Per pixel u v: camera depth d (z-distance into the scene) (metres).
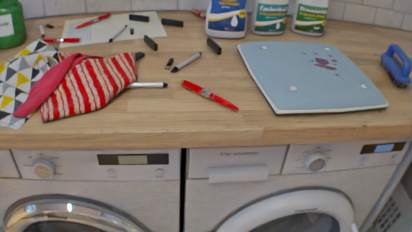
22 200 0.771
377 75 0.814
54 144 0.582
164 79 0.725
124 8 1.052
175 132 0.590
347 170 0.798
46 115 0.577
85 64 0.666
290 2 1.088
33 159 0.672
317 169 0.742
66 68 0.657
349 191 0.857
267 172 0.722
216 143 0.615
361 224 0.989
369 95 0.667
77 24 0.968
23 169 0.687
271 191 0.810
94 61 0.676
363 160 0.771
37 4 0.997
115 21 0.987
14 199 0.755
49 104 0.619
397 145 0.759
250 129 0.604
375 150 0.757
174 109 0.640
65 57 0.730
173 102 0.658
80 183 0.733
